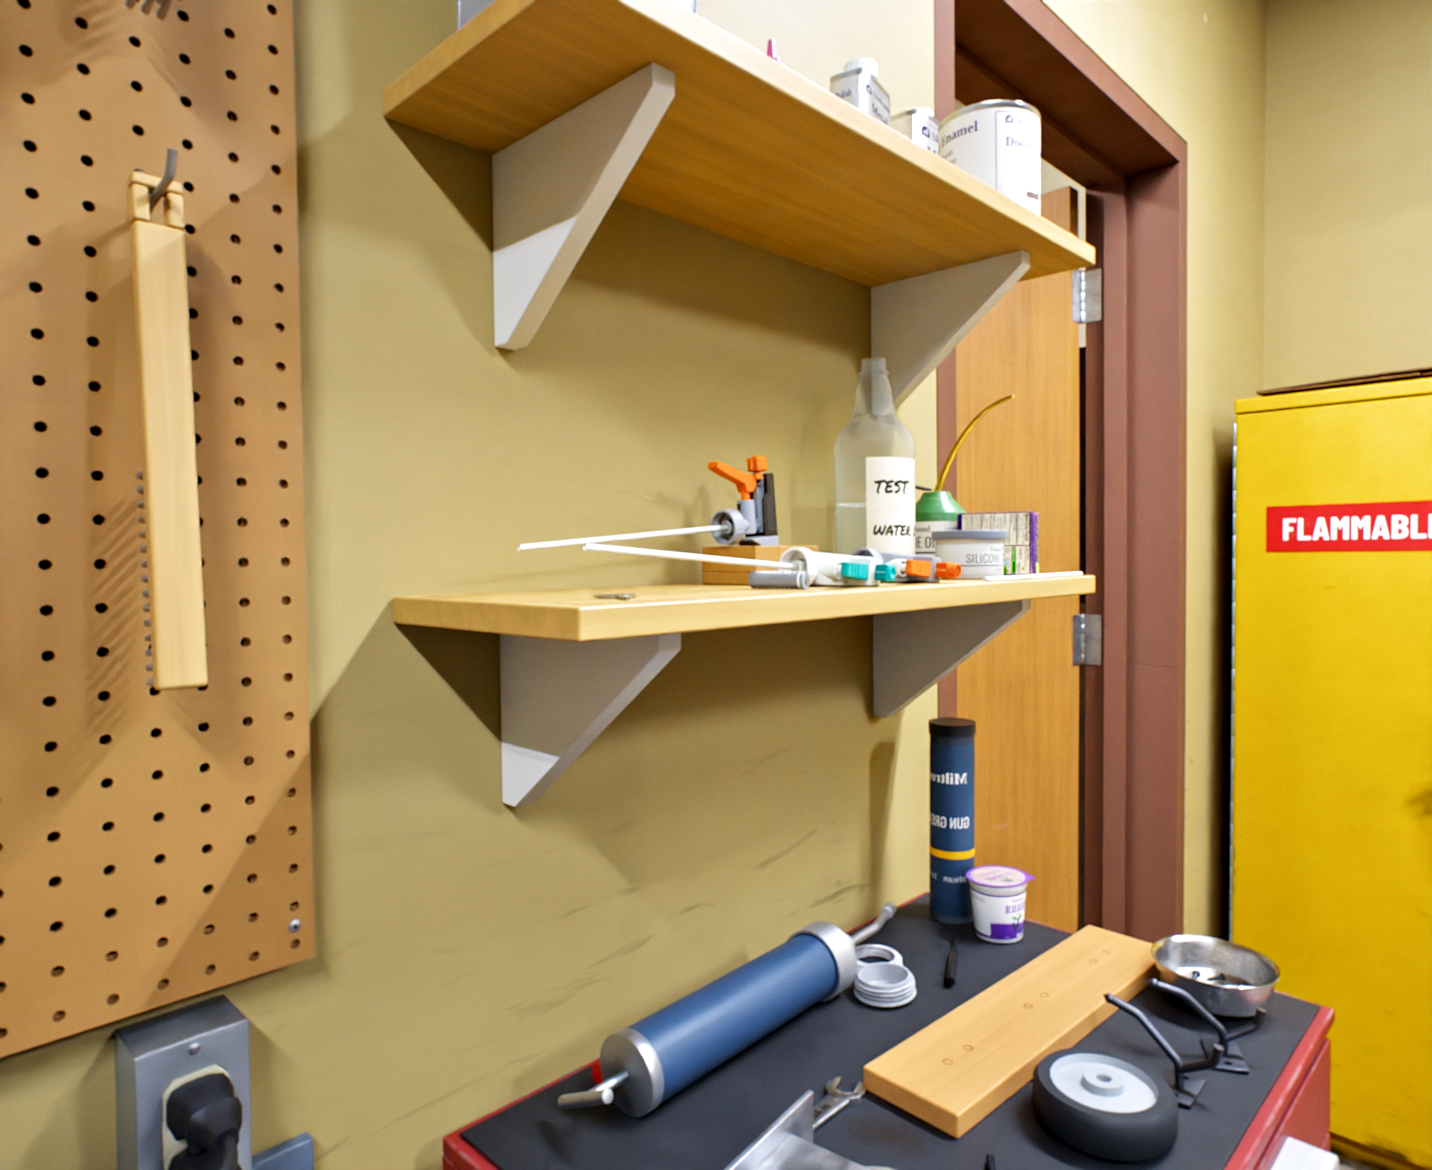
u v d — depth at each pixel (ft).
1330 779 6.217
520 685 2.341
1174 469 6.274
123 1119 1.755
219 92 1.834
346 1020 2.126
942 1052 2.453
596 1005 2.659
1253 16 7.436
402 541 2.213
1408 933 5.936
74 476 1.668
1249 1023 2.501
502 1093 2.433
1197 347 6.515
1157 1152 2.078
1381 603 5.989
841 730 3.498
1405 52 7.060
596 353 2.630
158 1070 1.712
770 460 3.182
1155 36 5.837
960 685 7.334
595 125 2.064
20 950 1.620
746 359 3.087
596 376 2.631
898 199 2.692
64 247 1.654
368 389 2.147
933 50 3.918
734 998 2.514
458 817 2.330
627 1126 2.248
